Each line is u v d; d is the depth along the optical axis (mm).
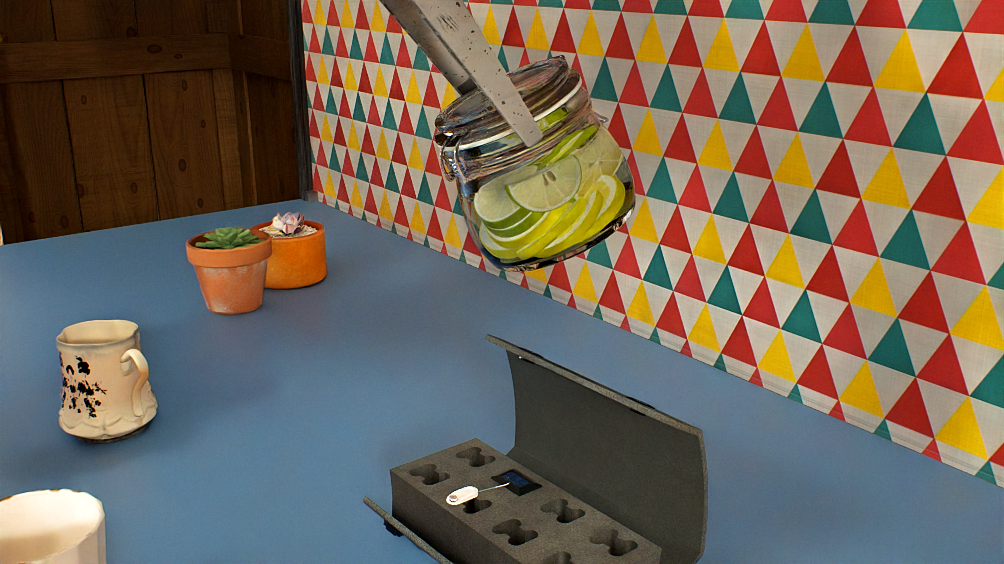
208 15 2564
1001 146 753
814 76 875
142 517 770
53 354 1086
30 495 636
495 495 711
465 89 655
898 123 818
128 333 915
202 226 1595
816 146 887
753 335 990
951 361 820
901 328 852
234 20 2552
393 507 755
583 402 735
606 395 664
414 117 1436
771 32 903
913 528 748
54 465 849
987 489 801
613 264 1142
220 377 1024
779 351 967
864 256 868
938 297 819
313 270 1296
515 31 1207
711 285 1023
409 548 727
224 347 1102
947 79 777
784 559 711
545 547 648
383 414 939
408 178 1483
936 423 842
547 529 669
